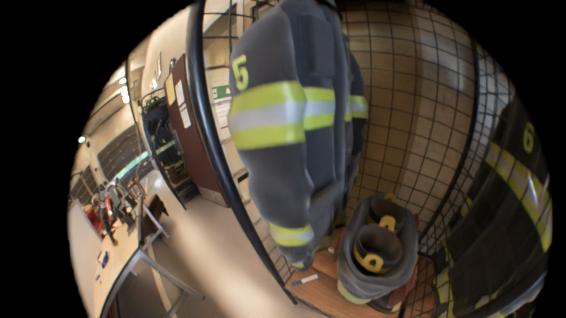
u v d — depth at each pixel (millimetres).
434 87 238
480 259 188
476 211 252
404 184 569
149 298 785
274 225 289
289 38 86
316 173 293
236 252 1315
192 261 1220
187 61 71
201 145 1167
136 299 696
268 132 154
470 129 232
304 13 66
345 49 176
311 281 648
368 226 384
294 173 188
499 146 125
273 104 133
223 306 917
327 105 218
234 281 1091
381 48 232
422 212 590
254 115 148
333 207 427
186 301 890
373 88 375
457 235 339
